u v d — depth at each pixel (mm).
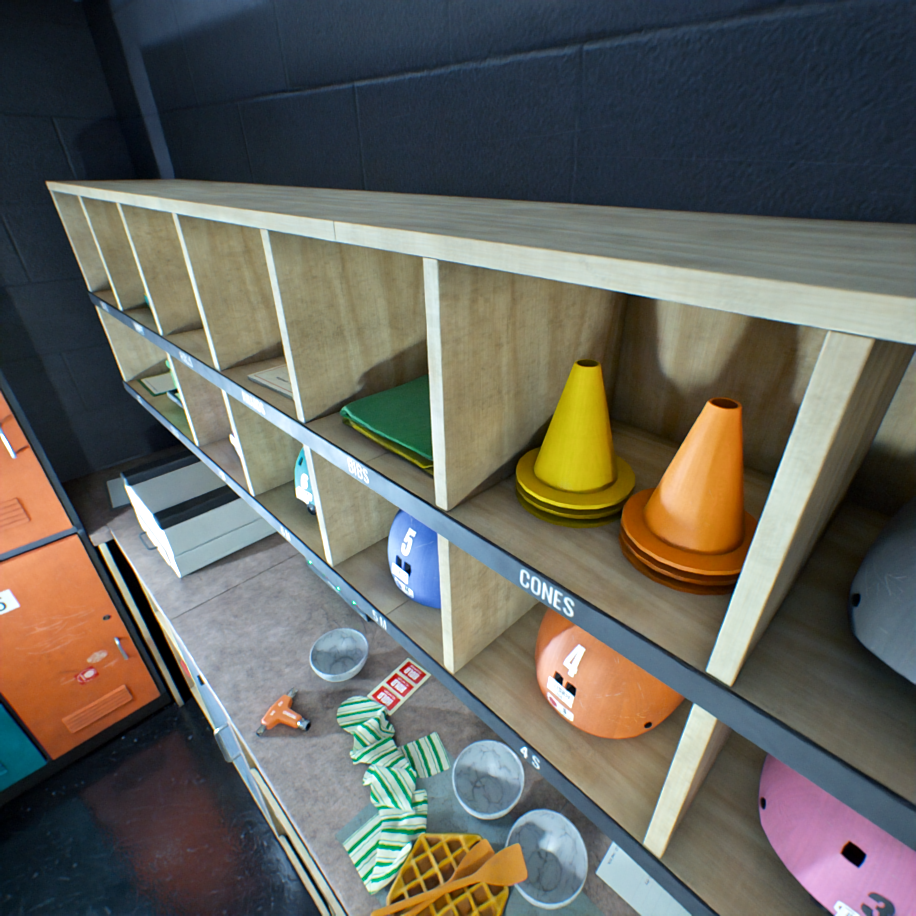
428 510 531
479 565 599
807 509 279
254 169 1158
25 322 1658
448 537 523
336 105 883
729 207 520
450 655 636
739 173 503
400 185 845
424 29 699
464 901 795
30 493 1462
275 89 989
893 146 421
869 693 341
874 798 295
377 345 728
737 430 392
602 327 603
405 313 743
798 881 465
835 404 239
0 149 1487
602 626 406
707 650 371
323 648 1199
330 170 962
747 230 399
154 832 1701
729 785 535
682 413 628
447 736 1054
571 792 539
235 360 874
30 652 1615
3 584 1497
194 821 1727
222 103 1149
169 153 1457
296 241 592
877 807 295
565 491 498
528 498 511
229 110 1139
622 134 567
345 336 685
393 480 570
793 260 281
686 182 539
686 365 602
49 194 1591
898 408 473
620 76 546
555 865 857
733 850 485
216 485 1557
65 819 1737
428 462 584
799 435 255
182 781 1837
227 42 1045
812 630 387
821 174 459
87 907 1535
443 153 756
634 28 521
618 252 305
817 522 364
